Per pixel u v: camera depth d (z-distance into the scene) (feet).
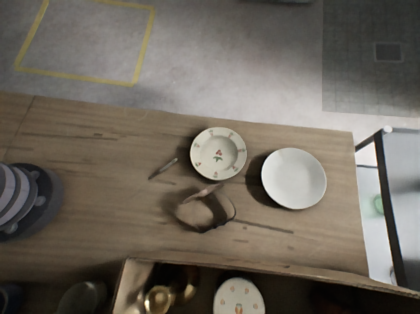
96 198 2.215
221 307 1.500
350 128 5.729
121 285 1.280
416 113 5.844
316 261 2.015
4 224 1.864
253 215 2.146
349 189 2.229
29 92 6.133
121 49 6.641
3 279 2.006
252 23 6.954
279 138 2.420
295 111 5.915
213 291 1.922
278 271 1.280
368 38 6.670
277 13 7.068
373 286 1.261
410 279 2.128
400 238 2.238
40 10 7.066
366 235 3.328
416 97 5.997
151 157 2.356
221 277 1.826
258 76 6.307
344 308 1.529
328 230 2.101
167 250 1.948
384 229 3.357
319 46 6.621
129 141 2.420
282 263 1.887
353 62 6.408
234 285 1.539
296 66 6.403
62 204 2.201
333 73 6.300
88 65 6.443
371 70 6.306
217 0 7.275
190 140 2.420
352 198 2.199
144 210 2.170
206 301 1.900
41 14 7.017
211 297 1.908
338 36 6.724
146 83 6.249
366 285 1.262
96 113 2.538
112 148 2.393
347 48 6.573
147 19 7.023
